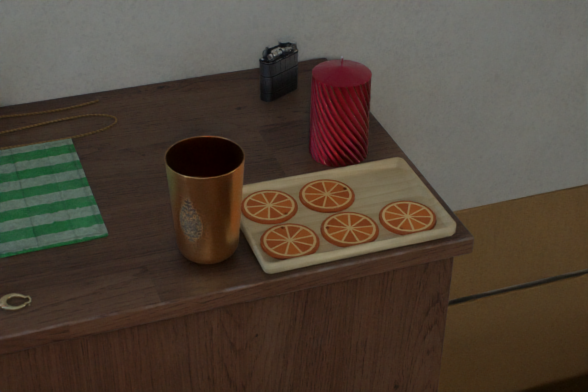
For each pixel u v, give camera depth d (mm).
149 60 1405
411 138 1622
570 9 1595
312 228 1152
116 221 1164
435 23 1526
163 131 1320
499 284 1830
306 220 1164
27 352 1048
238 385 1169
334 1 1452
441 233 1140
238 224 1089
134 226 1157
